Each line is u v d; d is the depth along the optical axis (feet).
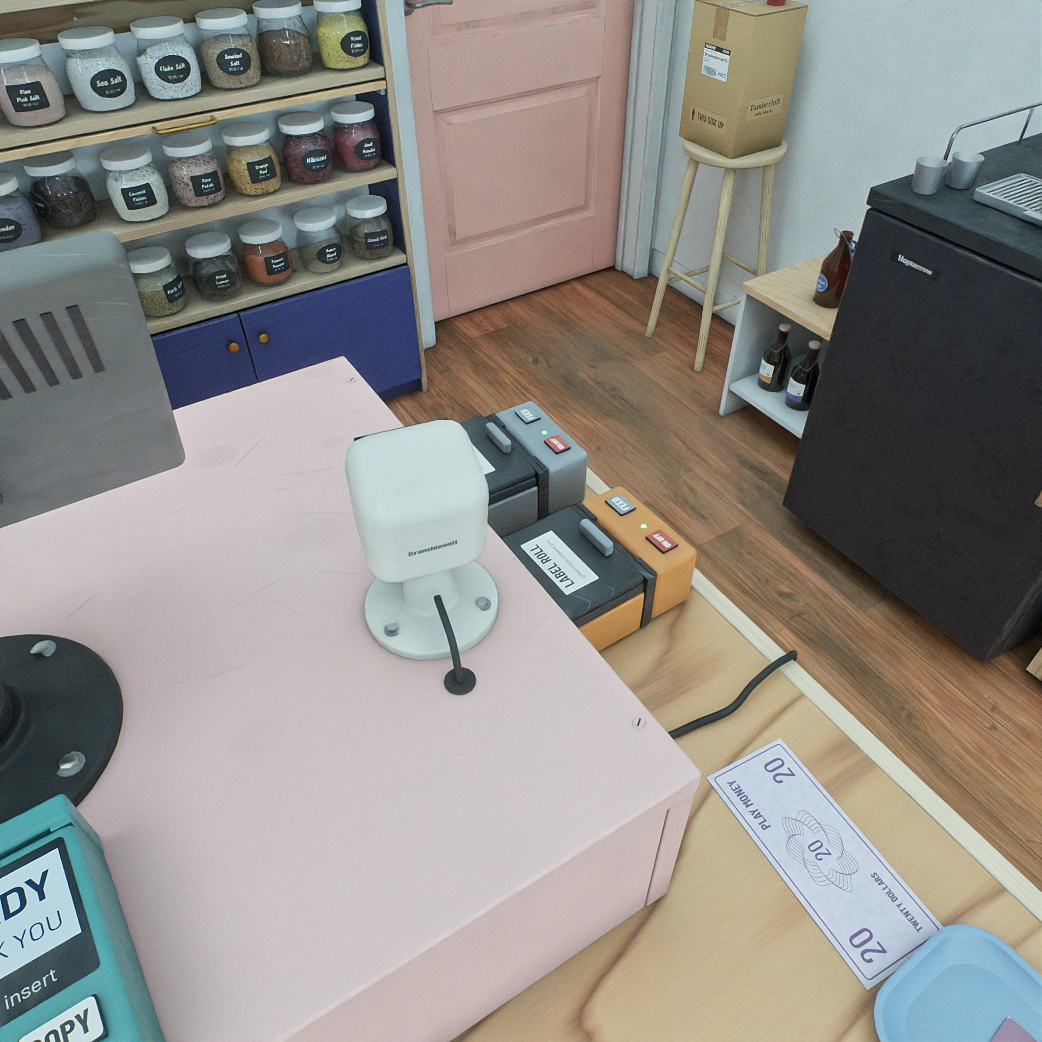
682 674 2.063
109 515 1.800
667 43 8.570
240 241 7.480
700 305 9.857
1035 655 6.051
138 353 1.121
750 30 6.718
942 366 5.050
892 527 5.893
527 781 1.323
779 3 6.819
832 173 7.634
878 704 5.766
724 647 2.122
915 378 5.250
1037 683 5.873
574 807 1.290
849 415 5.842
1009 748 5.501
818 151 7.674
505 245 9.495
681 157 9.260
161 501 1.830
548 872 1.221
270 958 1.136
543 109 8.719
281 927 1.166
